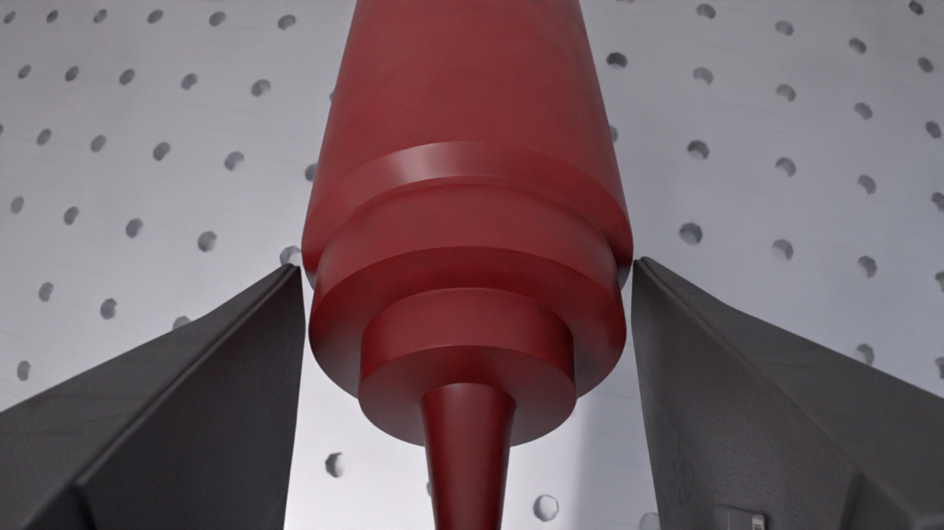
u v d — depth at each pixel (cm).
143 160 39.9
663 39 40.5
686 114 38.8
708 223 36.7
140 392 6.6
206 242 38.9
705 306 9.0
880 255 35.5
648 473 32.8
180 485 6.8
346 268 9.4
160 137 40.3
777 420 6.4
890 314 34.4
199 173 39.3
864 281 35.1
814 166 37.4
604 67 40.0
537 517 33.6
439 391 9.6
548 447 33.5
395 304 9.7
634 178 37.7
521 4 12.5
